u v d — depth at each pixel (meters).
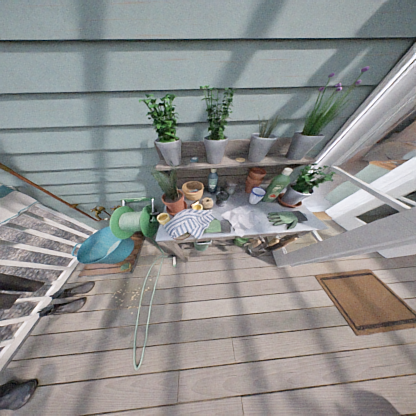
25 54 0.354
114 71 0.392
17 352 0.774
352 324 0.832
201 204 0.646
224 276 1.086
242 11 0.320
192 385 0.671
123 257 1.152
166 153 0.488
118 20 0.317
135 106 0.472
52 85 0.406
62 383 0.689
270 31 0.348
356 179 0.566
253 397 0.640
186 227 0.486
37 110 0.460
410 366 0.703
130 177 0.765
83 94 0.435
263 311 0.900
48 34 0.326
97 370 0.715
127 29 0.329
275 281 1.048
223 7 0.314
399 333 0.802
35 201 0.782
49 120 0.487
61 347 0.786
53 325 0.866
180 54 0.375
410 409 0.606
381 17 0.343
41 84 0.402
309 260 0.801
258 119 0.537
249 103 0.490
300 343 0.778
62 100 0.444
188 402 0.637
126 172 0.734
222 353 0.754
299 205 0.634
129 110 0.480
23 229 0.802
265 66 0.407
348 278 1.048
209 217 0.583
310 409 0.612
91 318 0.891
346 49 0.391
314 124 0.495
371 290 0.979
